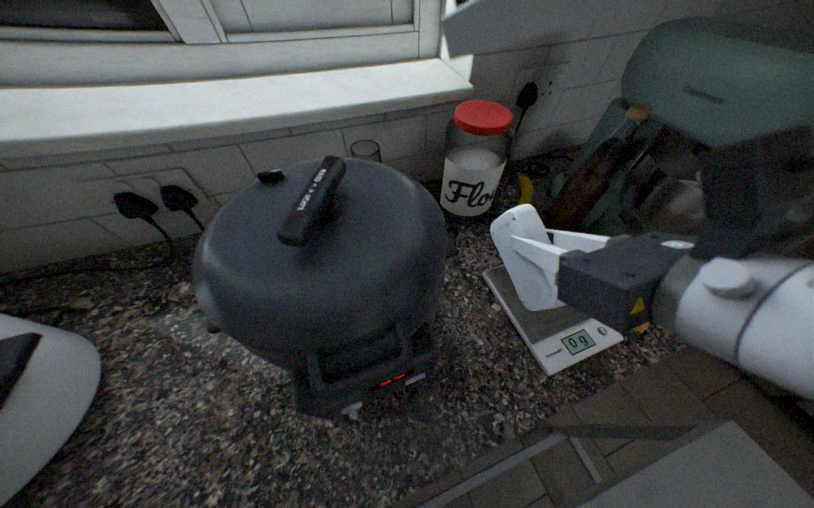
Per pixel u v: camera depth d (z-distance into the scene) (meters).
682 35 0.435
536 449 0.988
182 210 0.518
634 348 0.462
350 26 0.560
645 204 0.507
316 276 0.239
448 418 0.390
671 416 1.187
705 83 0.419
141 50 0.475
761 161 0.142
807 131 0.150
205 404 0.395
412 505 0.984
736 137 0.406
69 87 0.473
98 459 0.358
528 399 0.408
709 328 0.165
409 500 0.991
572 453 1.092
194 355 0.436
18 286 0.507
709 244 0.174
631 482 0.466
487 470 0.947
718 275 0.154
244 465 0.353
